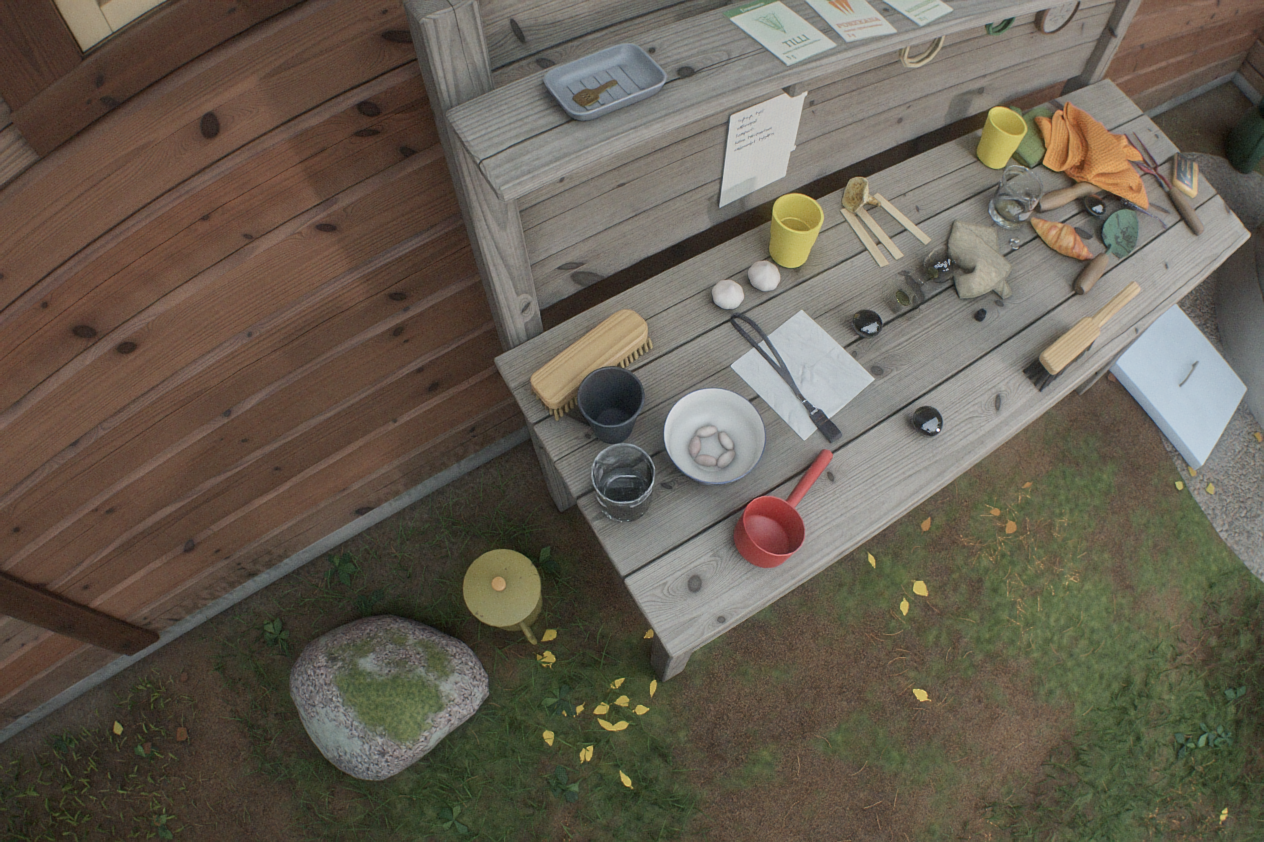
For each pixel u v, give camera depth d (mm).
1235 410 2061
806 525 1084
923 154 1352
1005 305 1223
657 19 809
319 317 1209
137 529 1364
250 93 788
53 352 889
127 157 743
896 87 1180
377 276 1212
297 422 1410
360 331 1303
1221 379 2050
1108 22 1312
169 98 718
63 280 813
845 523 1084
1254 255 1993
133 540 1375
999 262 1244
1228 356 2134
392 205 1098
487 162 698
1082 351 1152
